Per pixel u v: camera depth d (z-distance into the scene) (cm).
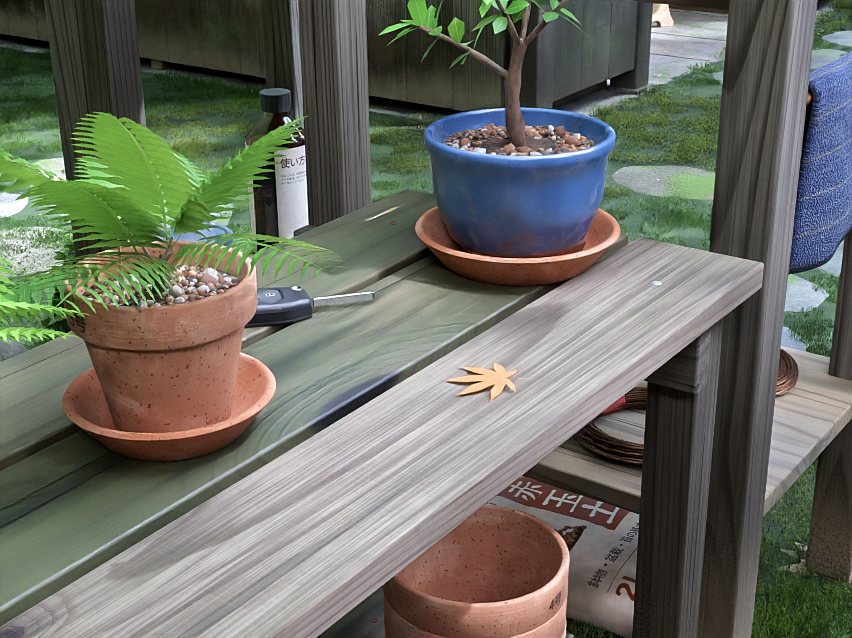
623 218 234.9
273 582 53.4
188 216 59.5
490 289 82.1
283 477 61.1
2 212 241.1
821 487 130.4
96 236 59.1
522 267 80.3
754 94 89.0
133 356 59.9
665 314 78.2
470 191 80.3
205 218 58.1
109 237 59.4
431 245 82.7
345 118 94.9
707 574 104.0
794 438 114.5
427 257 87.4
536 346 74.2
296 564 54.6
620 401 118.8
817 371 126.7
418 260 88.5
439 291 81.9
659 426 86.9
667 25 395.2
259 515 58.1
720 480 100.5
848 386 123.7
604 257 88.9
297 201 150.1
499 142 84.3
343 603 53.9
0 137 287.8
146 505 59.0
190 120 300.5
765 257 92.4
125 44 107.8
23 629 50.8
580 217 81.6
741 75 89.1
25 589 53.2
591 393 68.9
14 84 334.4
